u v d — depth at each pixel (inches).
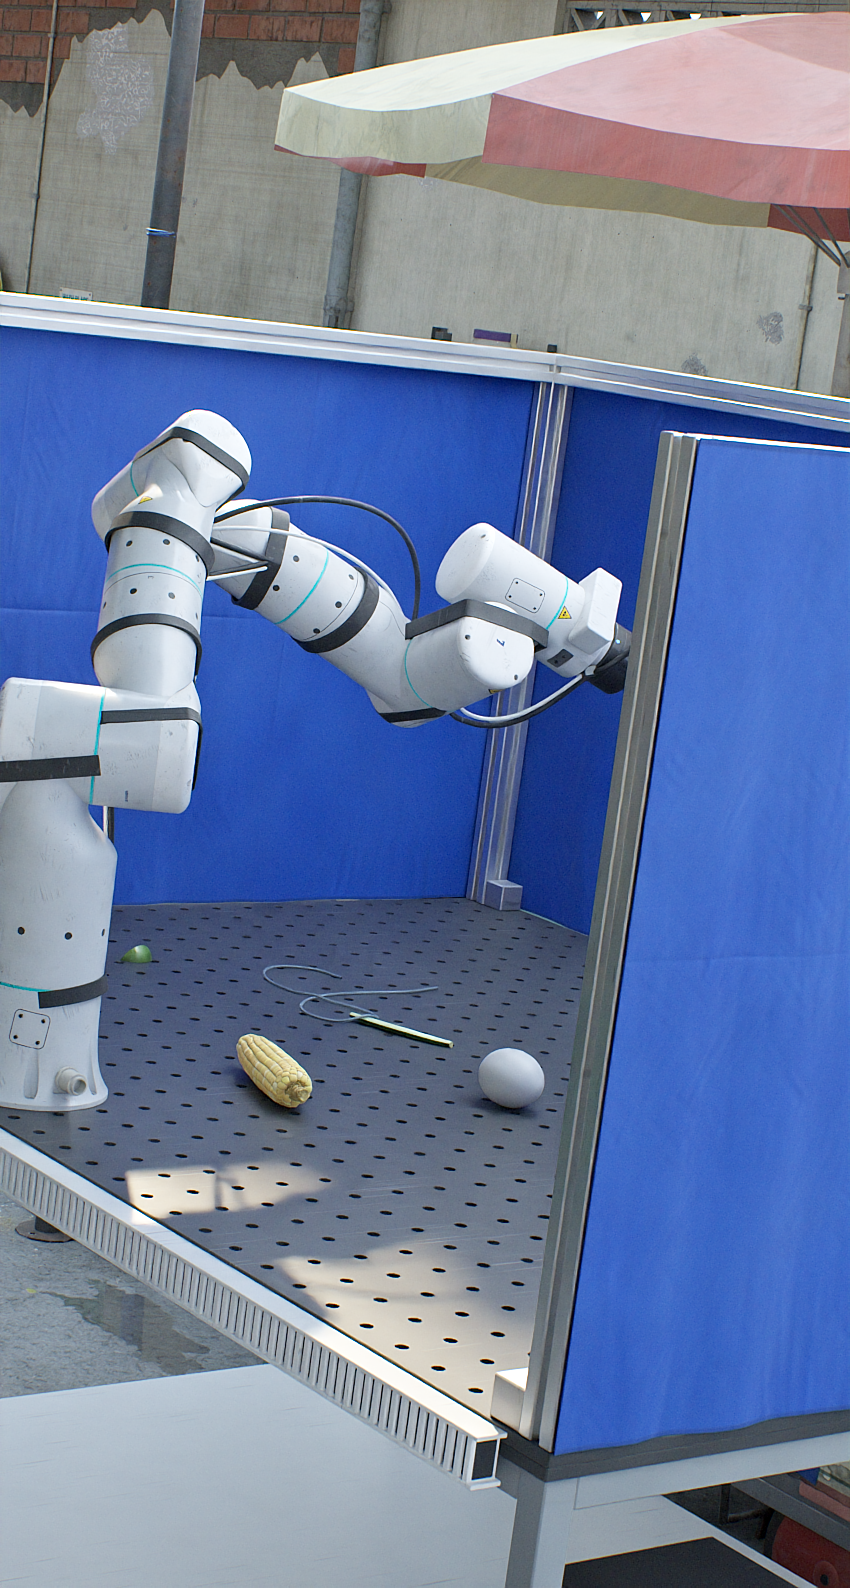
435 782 173.42
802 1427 100.76
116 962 150.29
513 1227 116.26
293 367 162.30
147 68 403.76
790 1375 99.69
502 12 346.05
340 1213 115.27
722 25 191.19
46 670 157.15
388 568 168.61
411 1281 108.59
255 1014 143.41
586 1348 94.01
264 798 166.85
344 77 194.16
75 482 155.96
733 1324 97.29
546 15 340.02
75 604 157.46
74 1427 161.52
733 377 316.46
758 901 94.44
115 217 409.84
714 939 93.49
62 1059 124.08
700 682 91.03
